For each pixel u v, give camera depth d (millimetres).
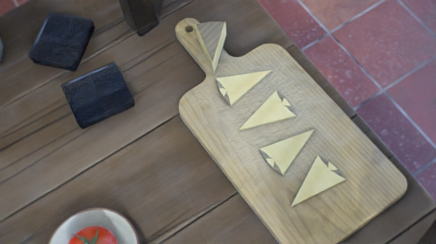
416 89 1760
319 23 1885
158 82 929
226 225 821
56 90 933
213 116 877
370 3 1907
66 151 885
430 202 818
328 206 806
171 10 990
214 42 896
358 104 1749
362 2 1911
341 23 1880
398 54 1817
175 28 954
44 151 887
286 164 832
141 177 860
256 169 836
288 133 857
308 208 806
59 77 944
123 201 845
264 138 856
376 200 805
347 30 1867
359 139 847
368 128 873
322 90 886
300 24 1887
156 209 837
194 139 882
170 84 926
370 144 842
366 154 836
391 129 1708
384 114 1730
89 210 814
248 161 842
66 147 888
